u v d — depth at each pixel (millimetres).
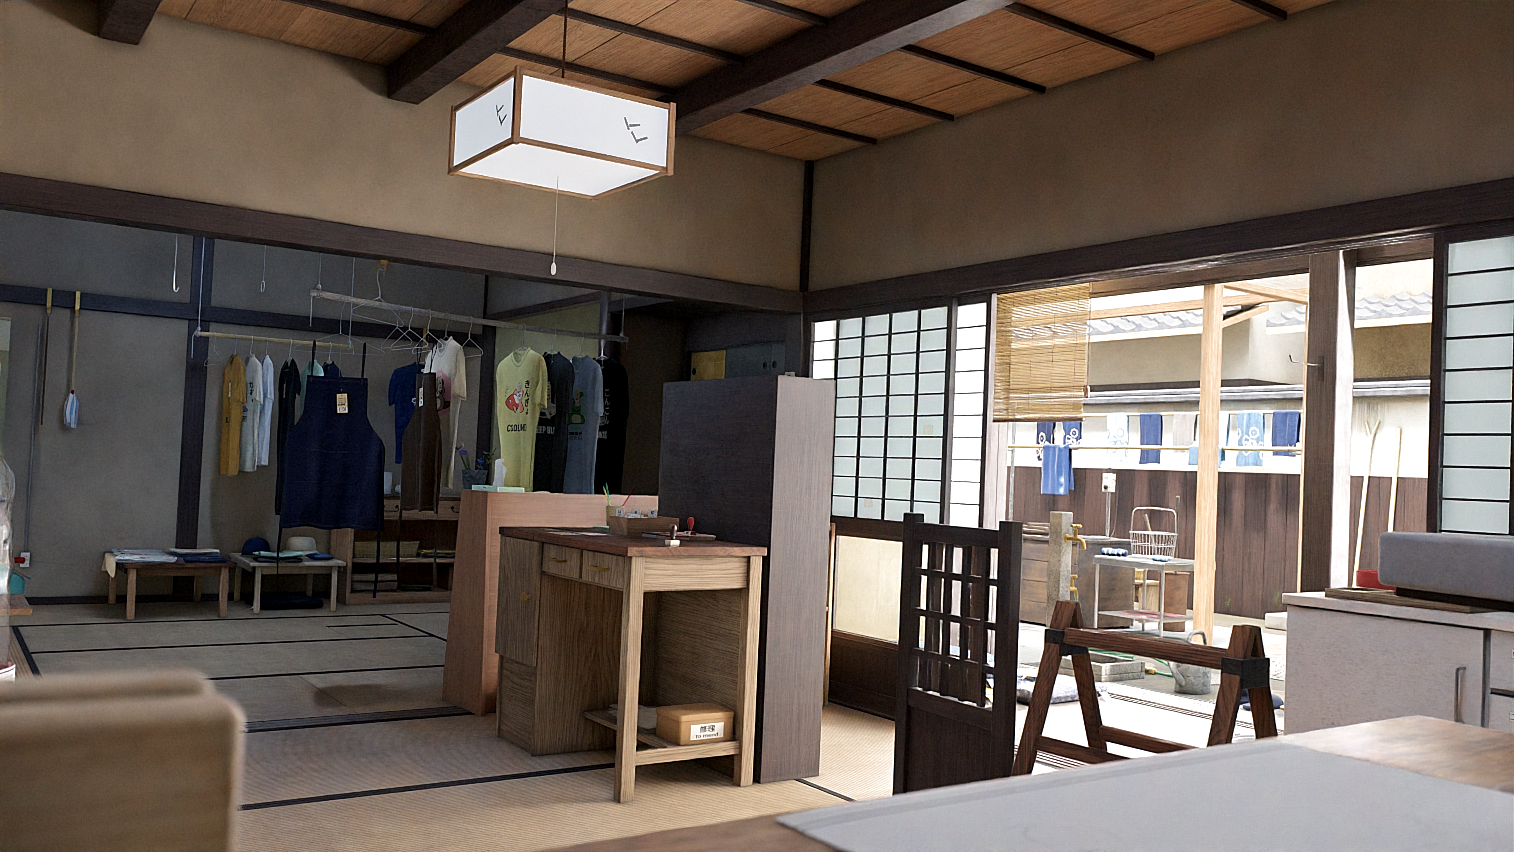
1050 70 4278
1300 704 2994
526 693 4145
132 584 6771
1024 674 5759
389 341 8483
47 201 3897
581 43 4218
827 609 5185
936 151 4961
